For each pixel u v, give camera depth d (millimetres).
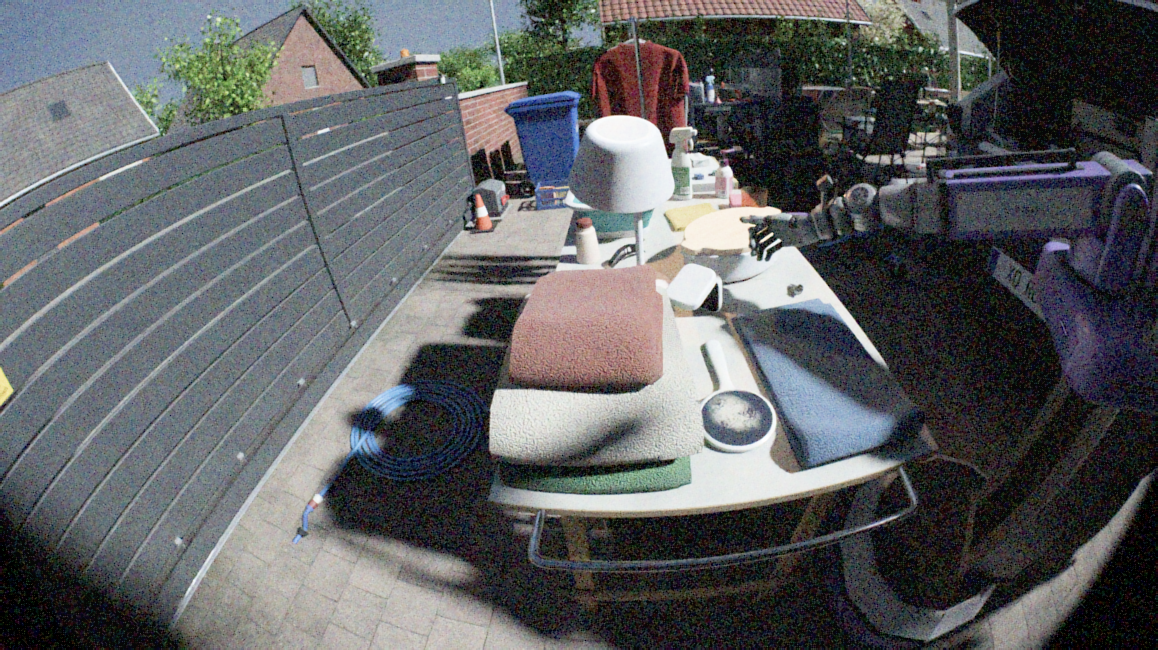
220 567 631
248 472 999
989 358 1003
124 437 542
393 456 1268
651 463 382
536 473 401
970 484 475
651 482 375
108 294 620
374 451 1269
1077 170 197
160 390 748
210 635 346
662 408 371
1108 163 139
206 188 1068
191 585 493
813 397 441
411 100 2682
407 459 1238
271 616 535
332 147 1838
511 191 4476
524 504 394
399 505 1055
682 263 899
